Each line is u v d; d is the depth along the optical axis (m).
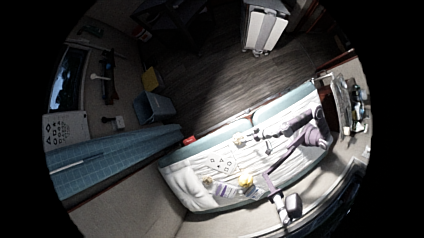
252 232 0.368
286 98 0.491
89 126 0.434
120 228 0.229
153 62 1.523
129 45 1.212
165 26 0.731
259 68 1.192
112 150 0.404
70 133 0.219
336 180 0.184
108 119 0.619
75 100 0.298
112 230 0.165
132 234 0.263
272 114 0.521
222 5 1.107
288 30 0.819
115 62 0.850
